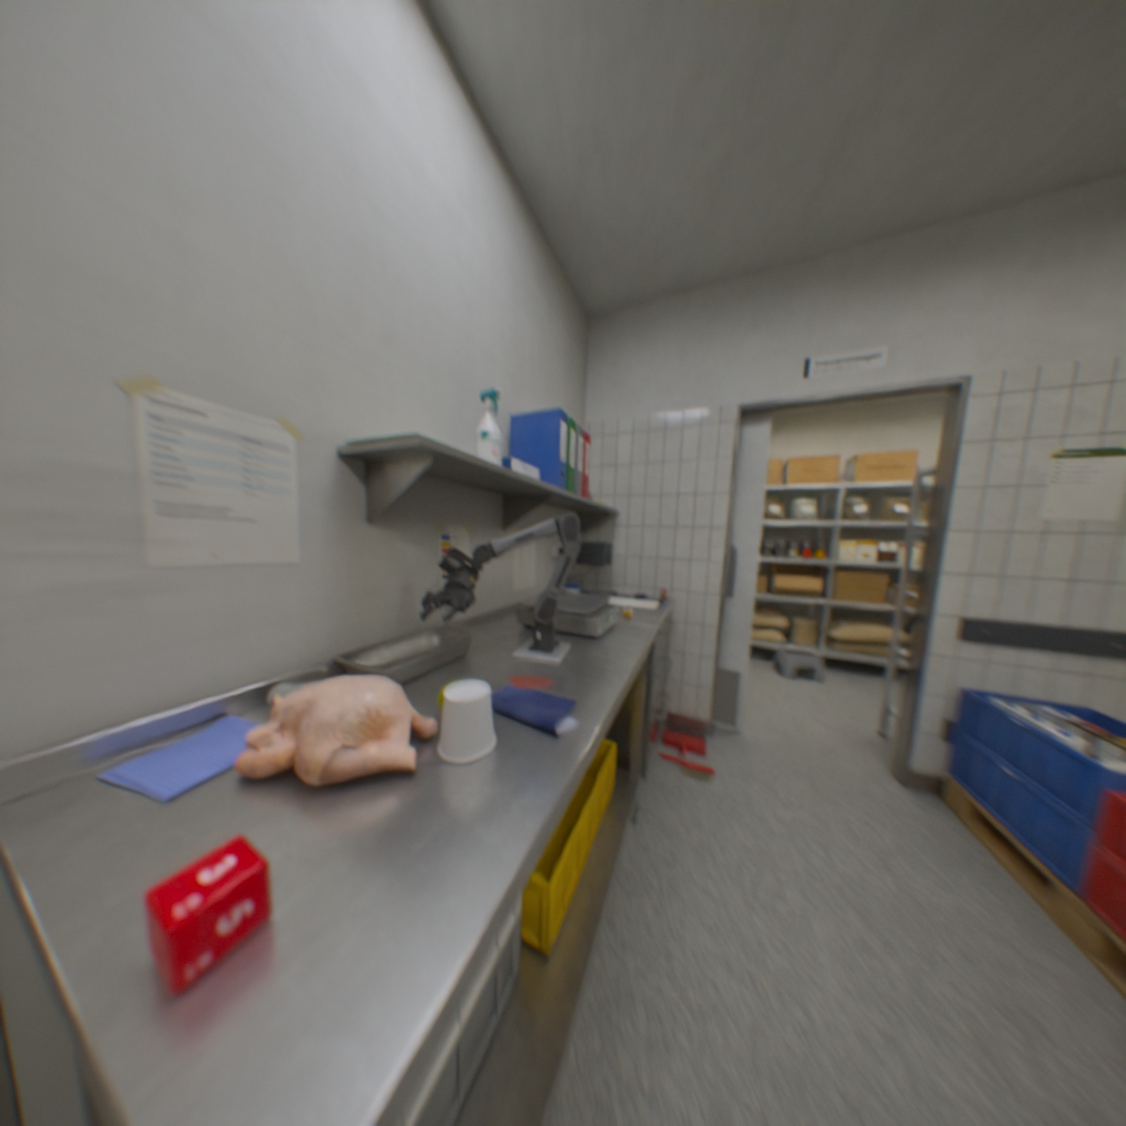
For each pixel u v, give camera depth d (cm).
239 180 57.5
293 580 69.5
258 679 65.2
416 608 100.1
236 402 59.2
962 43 92.0
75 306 43.8
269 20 59.5
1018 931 102.5
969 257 139.8
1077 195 126.7
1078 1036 80.5
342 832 37.5
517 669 85.4
